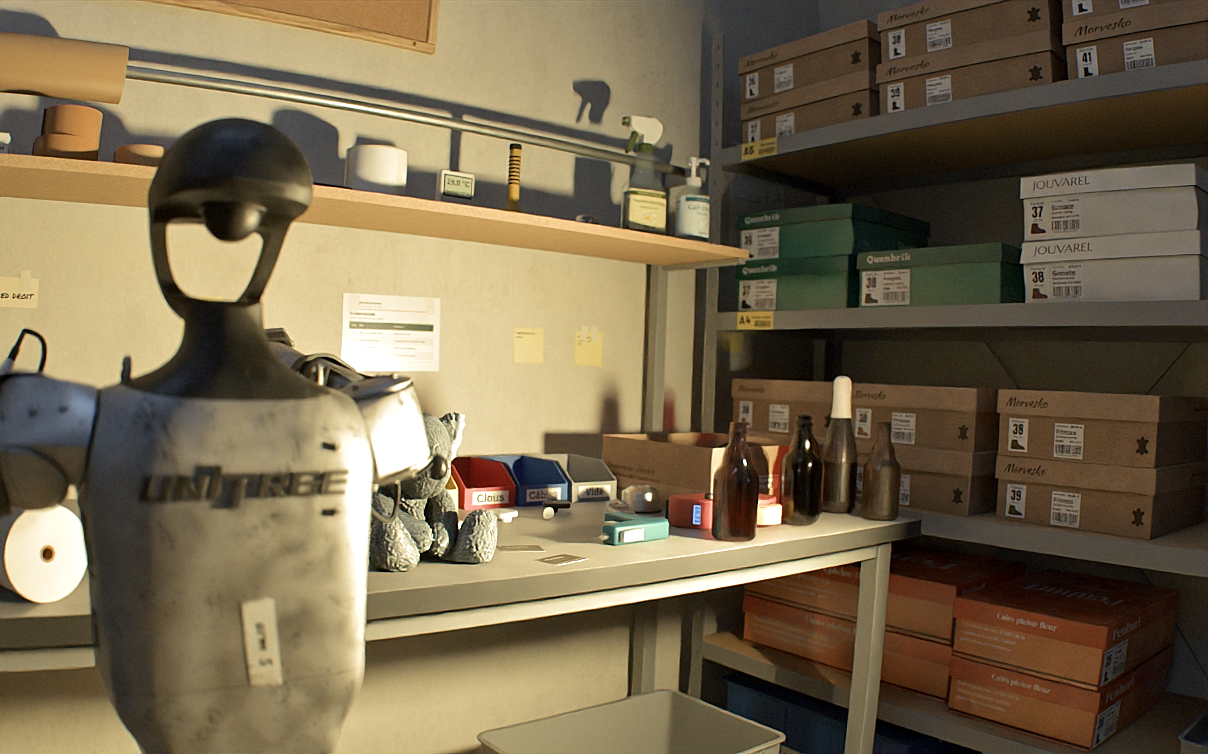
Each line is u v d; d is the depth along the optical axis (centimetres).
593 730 177.2
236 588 55.4
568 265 198.7
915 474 171.3
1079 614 147.7
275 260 66.0
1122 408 137.6
